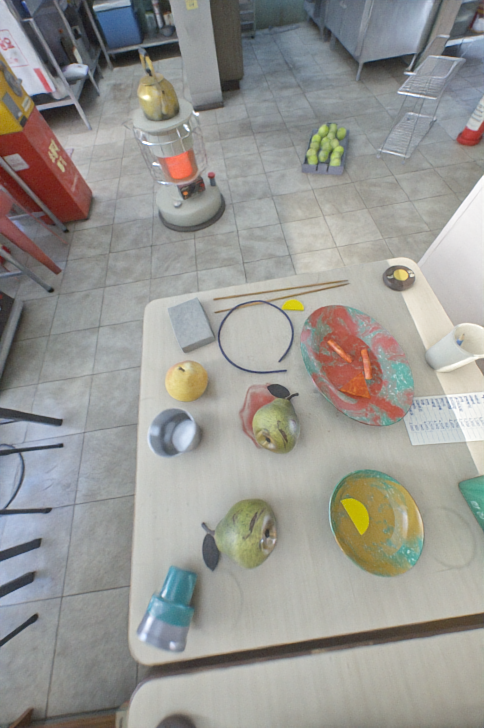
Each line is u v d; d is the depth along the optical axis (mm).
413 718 270
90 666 823
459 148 1838
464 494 345
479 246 816
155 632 271
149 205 1851
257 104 2381
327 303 507
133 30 2841
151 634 270
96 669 819
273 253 1543
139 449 414
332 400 398
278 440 339
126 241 1701
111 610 879
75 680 812
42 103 2269
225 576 334
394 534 334
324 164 1869
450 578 315
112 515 1005
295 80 2533
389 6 2015
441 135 1925
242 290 539
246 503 323
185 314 497
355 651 295
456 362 385
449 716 269
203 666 303
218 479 385
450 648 290
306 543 342
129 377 1262
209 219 1698
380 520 343
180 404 441
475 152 1803
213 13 2097
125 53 3243
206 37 2035
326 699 281
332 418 410
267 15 3136
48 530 1001
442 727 266
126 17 2755
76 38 2597
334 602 315
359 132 2035
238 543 290
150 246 1661
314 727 273
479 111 1695
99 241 1724
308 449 393
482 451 372
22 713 790
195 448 407
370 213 1623
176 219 1638
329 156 1907
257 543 289
